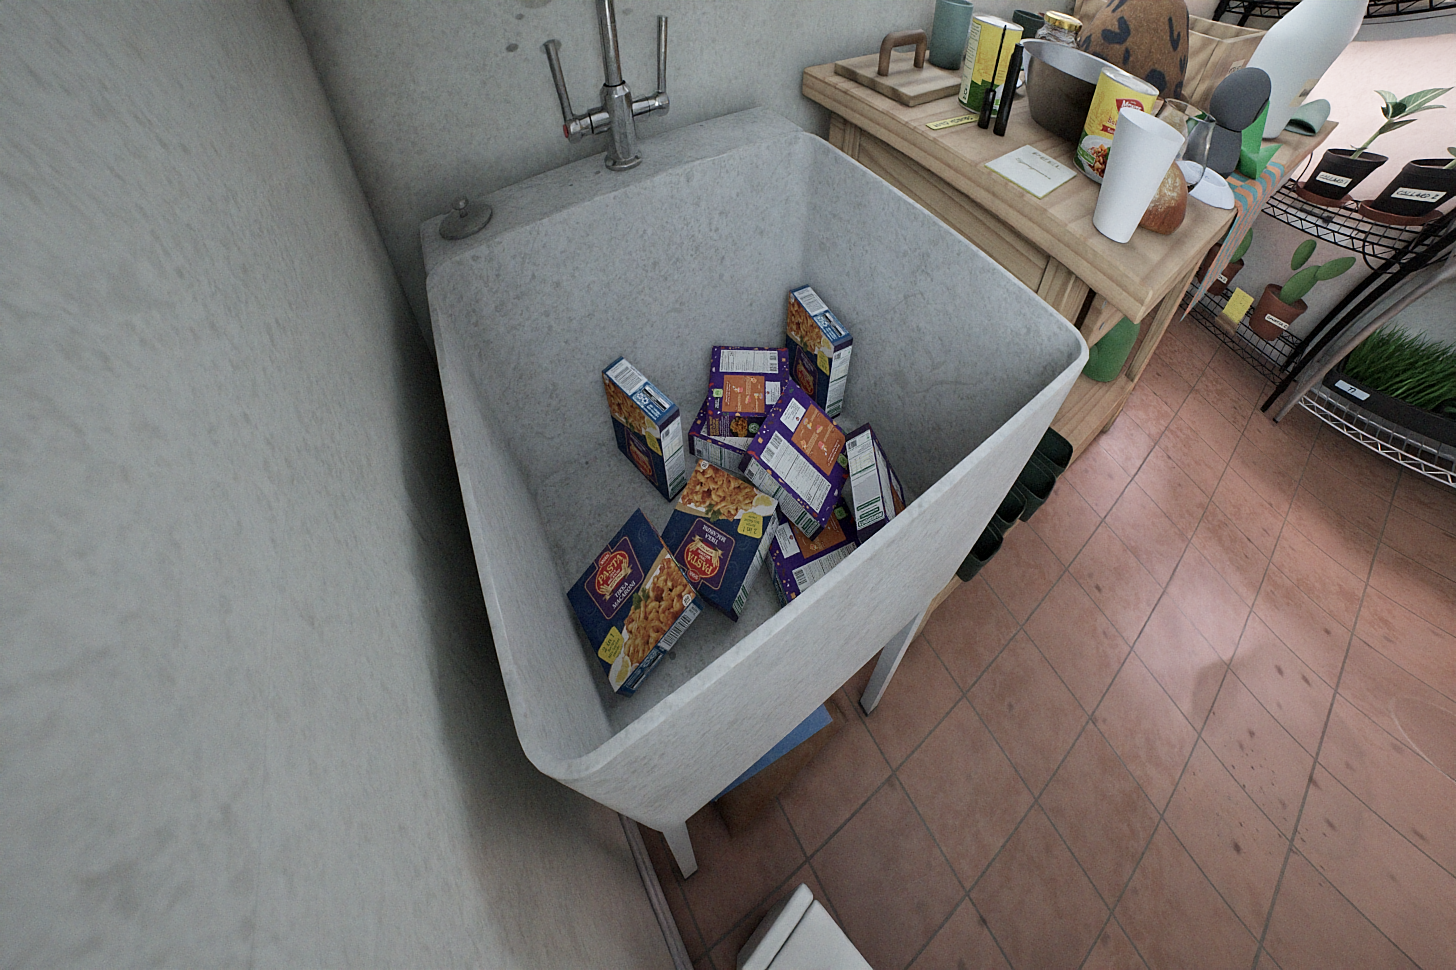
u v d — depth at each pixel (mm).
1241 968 748
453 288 509
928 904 861
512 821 316
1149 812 910
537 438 679
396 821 177
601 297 629
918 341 614
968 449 592
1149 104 463
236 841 100
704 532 612
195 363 141
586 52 575
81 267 110
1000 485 463
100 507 95
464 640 372
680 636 566
